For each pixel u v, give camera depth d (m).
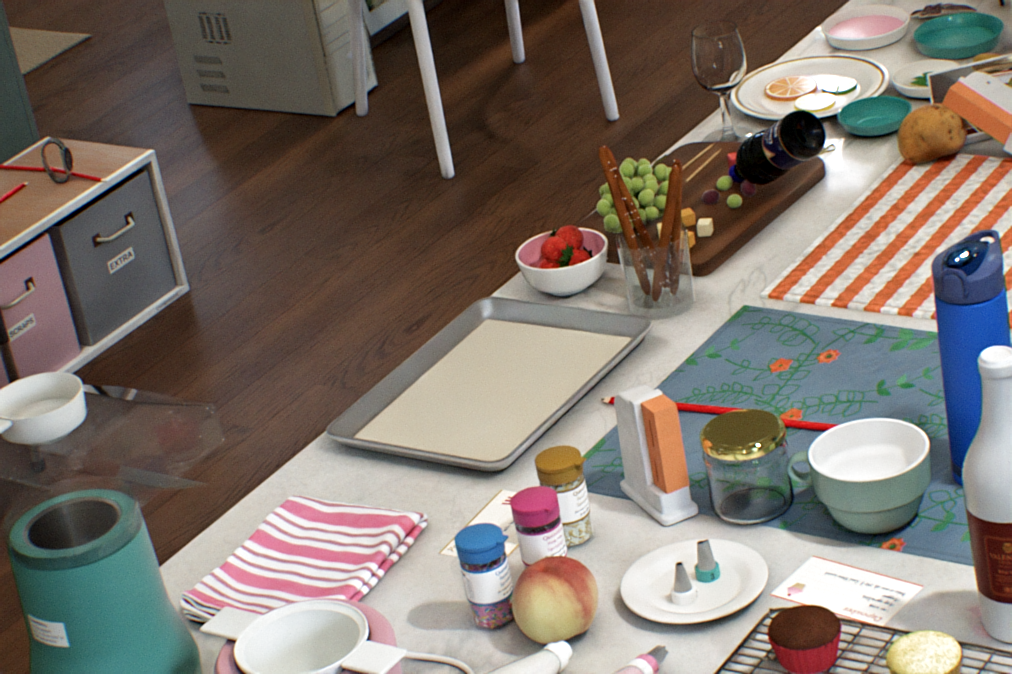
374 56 6.627
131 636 2.502
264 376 5.189
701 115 5.966
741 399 2.917
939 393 2.858
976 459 2.364
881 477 2.572
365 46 6.372
